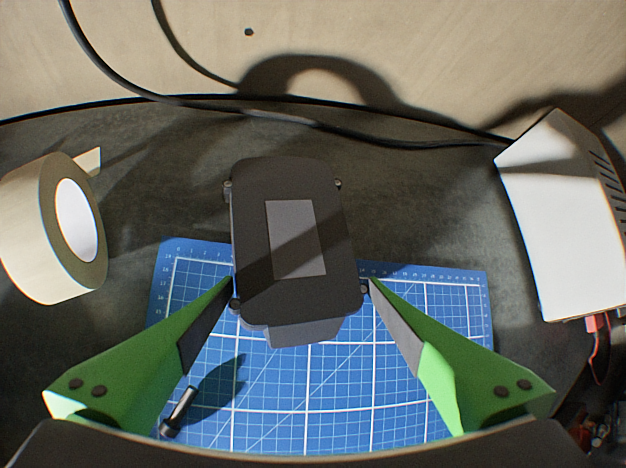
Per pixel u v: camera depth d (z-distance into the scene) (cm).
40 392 11.8
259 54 21.6
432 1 16.8
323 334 15.1
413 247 23.4
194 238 19.1
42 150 17.9
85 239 15.2
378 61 23.6
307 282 15.0
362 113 28.2
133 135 20.8
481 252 25.4
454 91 27.5
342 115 27.3
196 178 20.8
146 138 21.0
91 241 15.3
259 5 16.9
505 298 24.2
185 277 17.7
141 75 20.7
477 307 22.5
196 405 14.8
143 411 5.5
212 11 16.6
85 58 16.7
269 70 23.6
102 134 20.1
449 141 29.6
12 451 8.7
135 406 5.2
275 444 14.9
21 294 13.7
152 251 18.0
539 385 5.1
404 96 28.4
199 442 13.8
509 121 32.4
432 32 20.0
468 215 26.7
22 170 9.3
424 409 17.9
